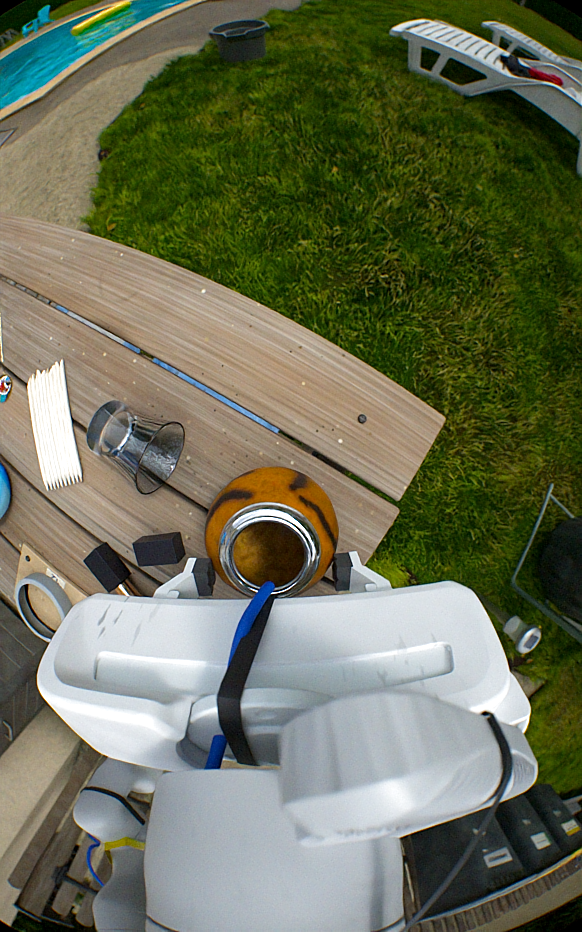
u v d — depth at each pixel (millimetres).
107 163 835
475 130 778
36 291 240
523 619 1006
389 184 871
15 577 273
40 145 824
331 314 937
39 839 398
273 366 244
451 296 916
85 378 248
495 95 716
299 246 888
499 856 533
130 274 238
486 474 975
